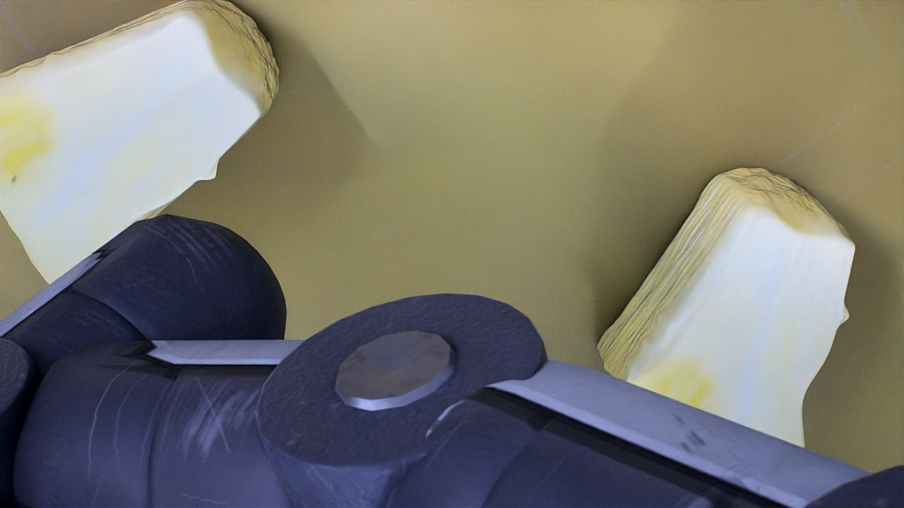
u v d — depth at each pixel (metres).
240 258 0.098
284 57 0.204
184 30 0.180
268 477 0.072
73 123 0.182
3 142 0.182
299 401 0.072
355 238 0.212
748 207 0.194
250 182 0.208
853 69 0.210
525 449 0.063
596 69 0.207
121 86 0.182
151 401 0.078
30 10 0.199
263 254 0.212
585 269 0.216
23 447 0.080
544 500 0.060
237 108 0.183
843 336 0.222
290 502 0.072
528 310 0.217
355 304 0.215
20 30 0.200
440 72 0.206
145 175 0.185
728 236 0.195
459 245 0.213
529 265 0.215
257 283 0.098
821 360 0.199
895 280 0.220
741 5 0.206
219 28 0.184
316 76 0.205
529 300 0.216
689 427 0.062
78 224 0.186
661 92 0.209
